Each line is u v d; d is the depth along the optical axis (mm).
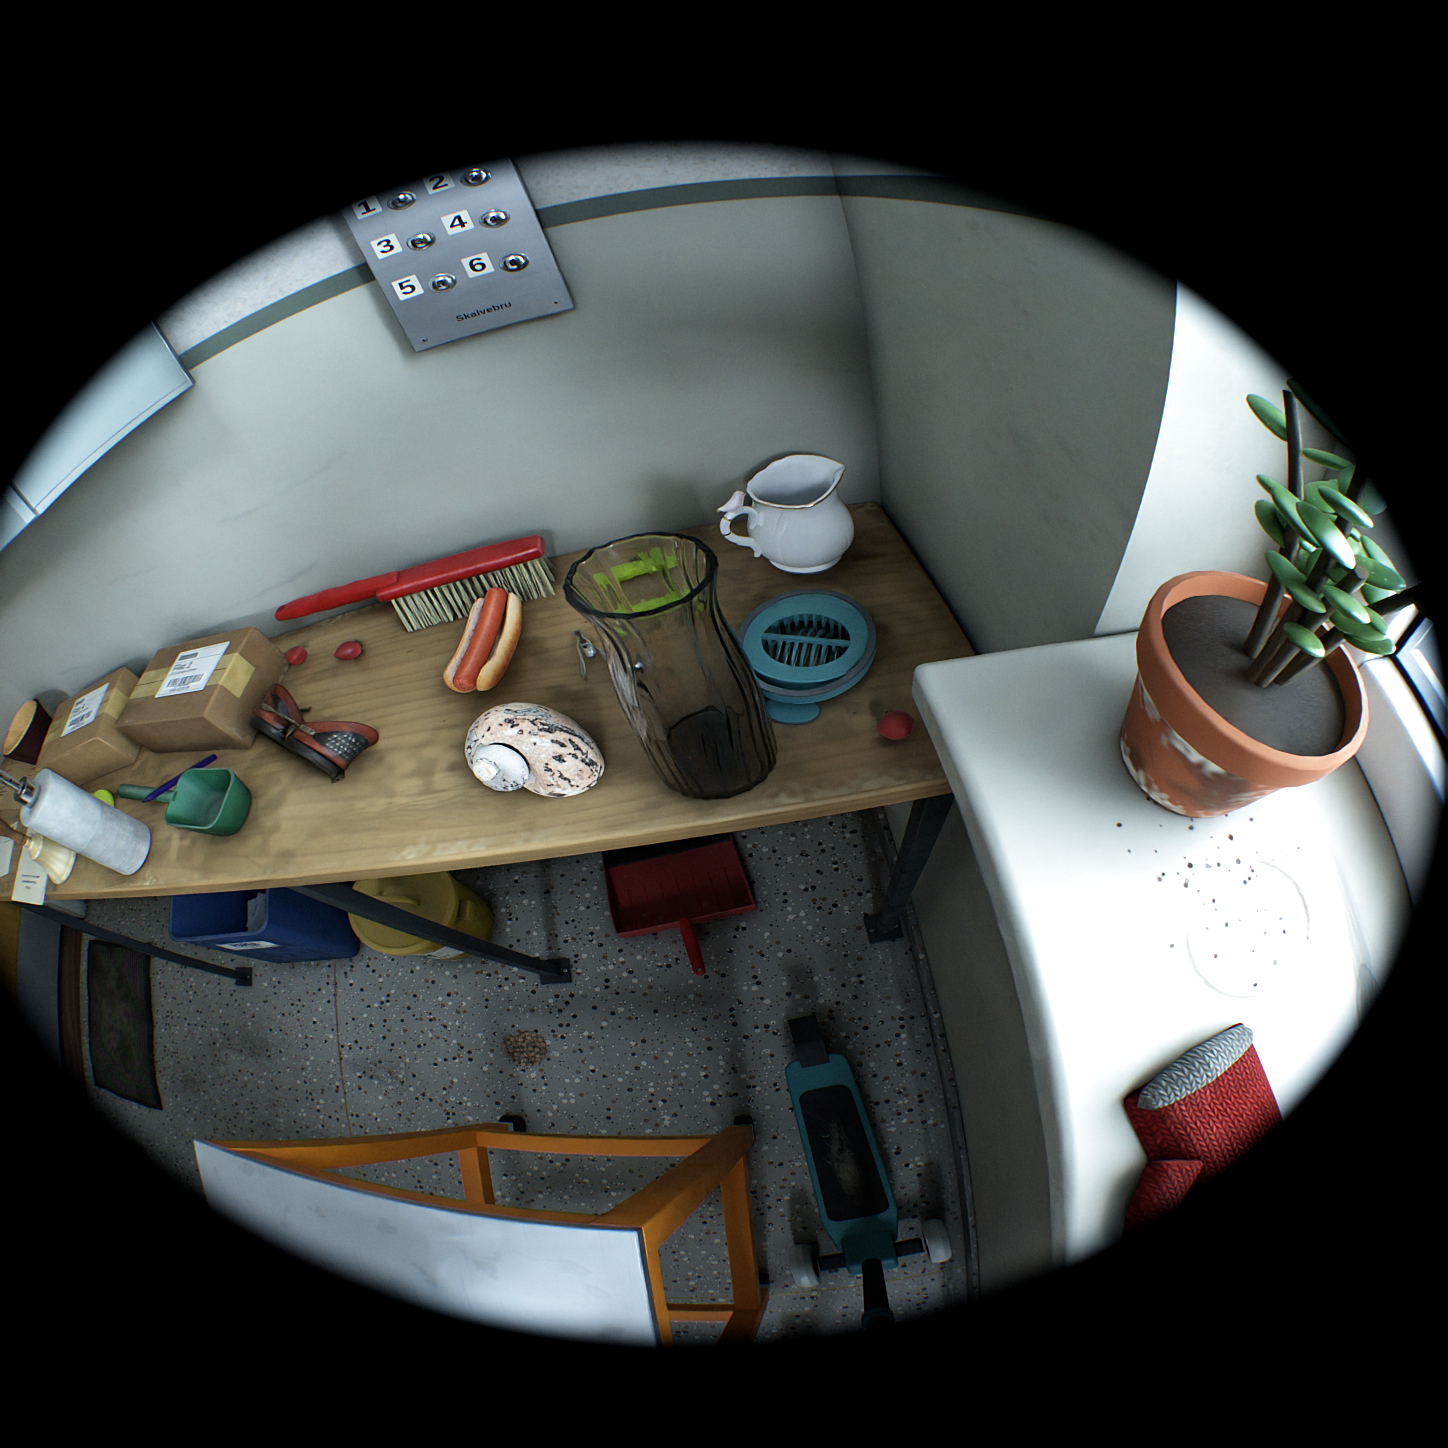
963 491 393
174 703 523
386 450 474
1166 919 205
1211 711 163
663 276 352
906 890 805
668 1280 734
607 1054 1059
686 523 613
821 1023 1032
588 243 313
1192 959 191
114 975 1294
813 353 434
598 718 499
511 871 1314
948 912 791
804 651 475
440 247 278
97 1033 1173
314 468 471
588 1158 932
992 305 223
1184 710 172
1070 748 257
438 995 1173
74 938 1394
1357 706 151
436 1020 1141
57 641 564
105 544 464
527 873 1305
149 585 540
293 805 508
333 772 494
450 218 253
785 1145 901
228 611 612
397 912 721
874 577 536
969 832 267
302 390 389
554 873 1295
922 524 507
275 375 364
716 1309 558
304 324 325
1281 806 215
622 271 343
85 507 409
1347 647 203
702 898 1209
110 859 467
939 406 362
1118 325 149
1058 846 234
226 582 572
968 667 291
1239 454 173
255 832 499
